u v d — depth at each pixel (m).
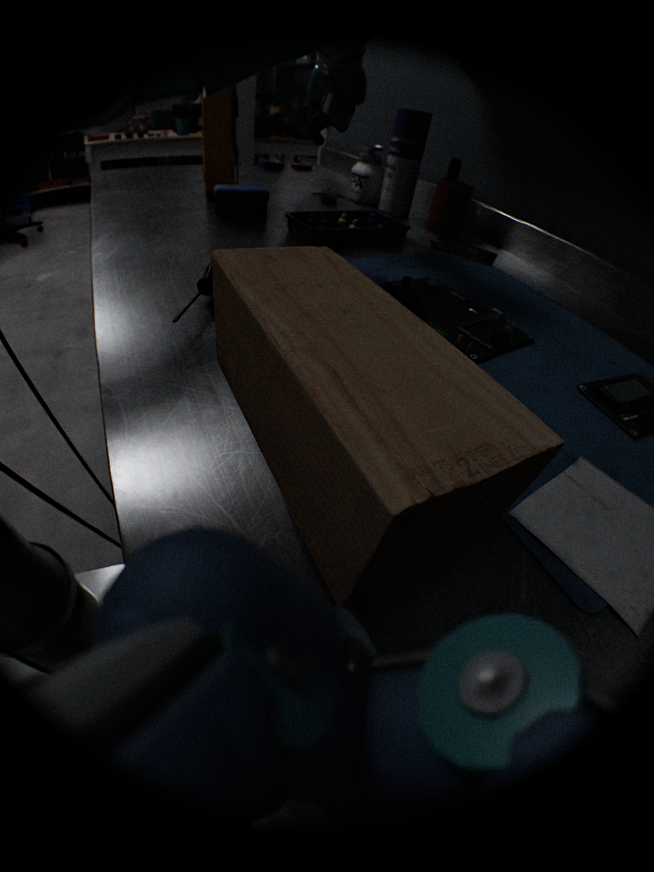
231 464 0.215
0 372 1.495
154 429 0.227
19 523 1.028
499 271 0.528
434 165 0.716
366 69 0.774
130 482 0.198
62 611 0.444
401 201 0.663
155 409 0.240
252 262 0.211
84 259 2.427
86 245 2.622
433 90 0.643
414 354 0.161
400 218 0.685
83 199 3.621
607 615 0.172
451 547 0.169
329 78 0.397
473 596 0.175
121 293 0.348
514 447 0.126
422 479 0.109
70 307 1.940
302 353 0.148
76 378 1.525
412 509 0.103
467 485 0.111
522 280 0.522
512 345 0.354
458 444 0.123
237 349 0.213
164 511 0.188
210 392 0.258
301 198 0.710
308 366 0.142
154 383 0.258
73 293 2.058
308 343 0.154
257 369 0.185
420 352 0.163
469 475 0.113
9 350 0.349
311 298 0.186
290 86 7.424
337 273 0.216
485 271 0.517
